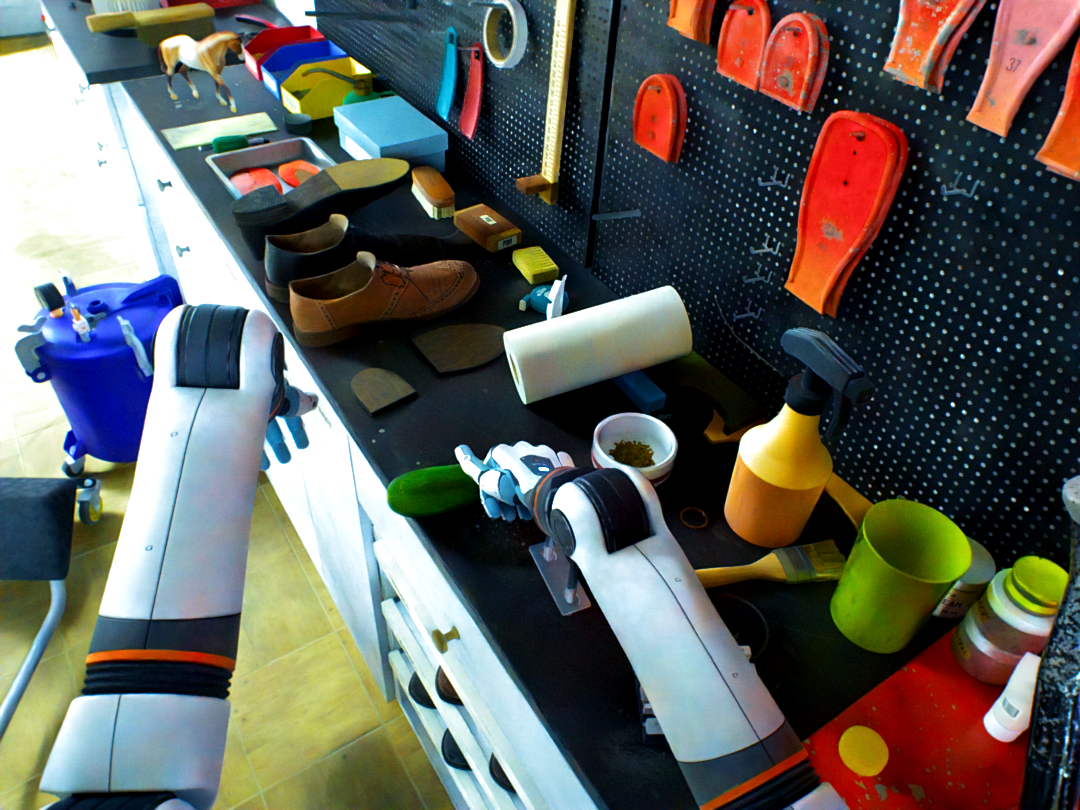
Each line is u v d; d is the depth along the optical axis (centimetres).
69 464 193.1
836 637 76.2
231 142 144.8
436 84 145.0
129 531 44.7
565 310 115.0
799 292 85.2
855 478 90.3
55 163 321.5
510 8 113.6
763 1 78.9
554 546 79.3
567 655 73.2
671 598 52.7
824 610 78.5
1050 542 72.7
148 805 37.7
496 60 119.0
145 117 157.6
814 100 77.7
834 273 80.0
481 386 101.3
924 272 74.4
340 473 110.8
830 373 70.0
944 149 68.8
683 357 105.0
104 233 283.2
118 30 190.5
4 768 144.0
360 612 135.9
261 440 50.6
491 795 100.5
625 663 72.9
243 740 150.1
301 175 139.7
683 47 90.6
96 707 39.8
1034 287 66.3
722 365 103.3
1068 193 61.7
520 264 121.0
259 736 150.8
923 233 73.1
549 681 71.2
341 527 124.2
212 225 130.4
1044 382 68.2
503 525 84.4
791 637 76.0
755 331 96.1
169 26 187.6
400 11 147.5
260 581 176.9
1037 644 67.8
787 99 78.4
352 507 111.6
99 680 41.0
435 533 83.1
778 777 47.0
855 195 75.5
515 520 85.0
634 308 95.7
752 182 88.6
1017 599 67.1
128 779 38.7
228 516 46.3
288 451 76.6
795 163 83.0
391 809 142.2
